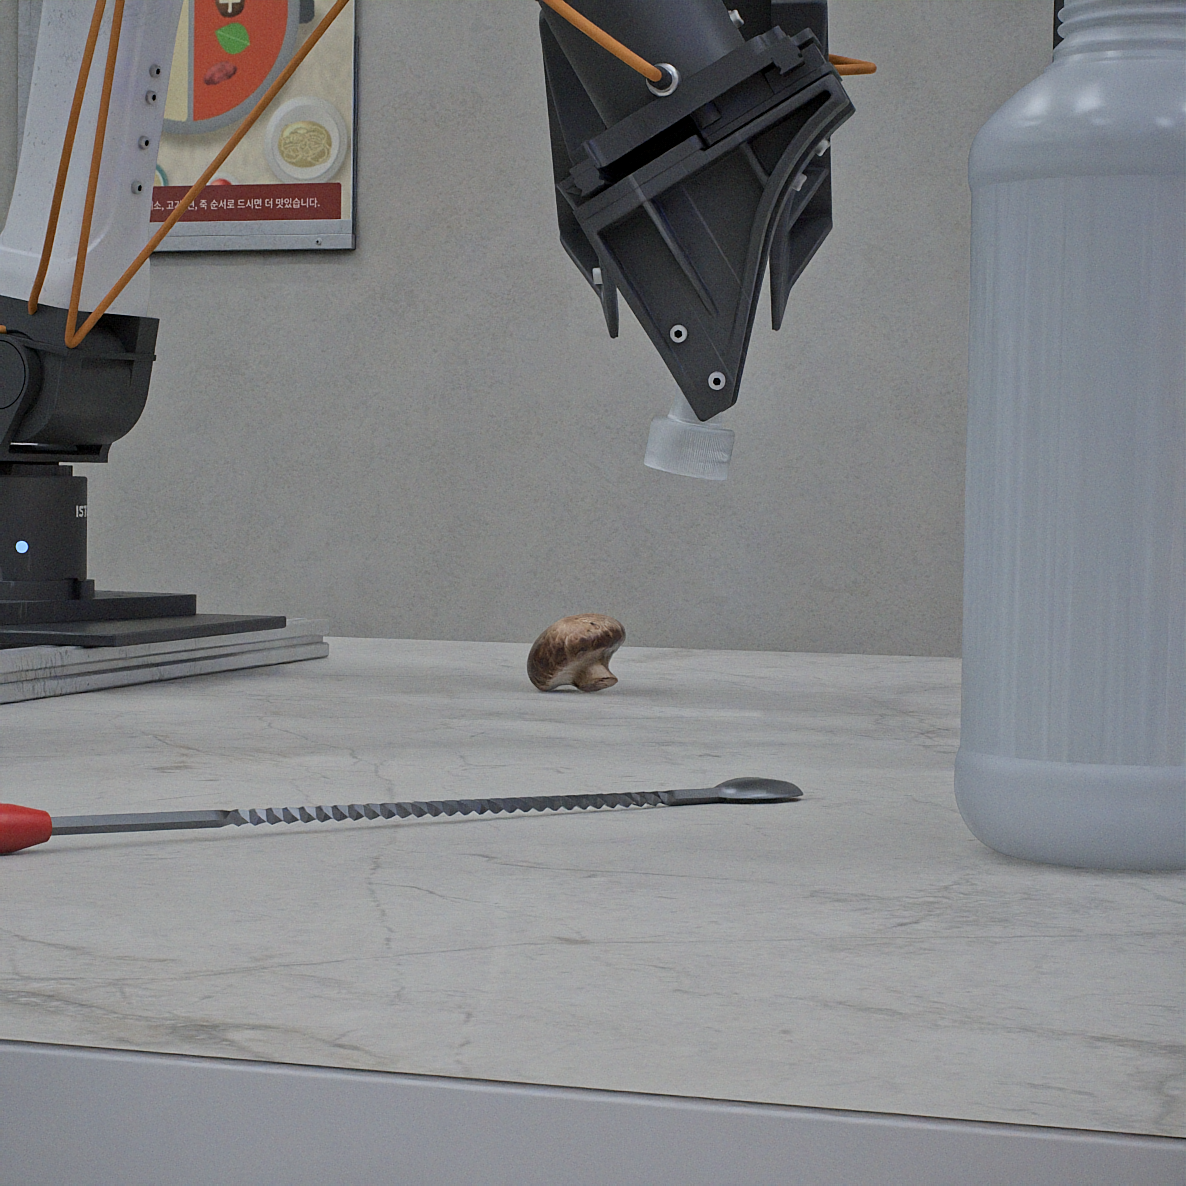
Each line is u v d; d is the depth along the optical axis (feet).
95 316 4.315
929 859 2.439
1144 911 2.156
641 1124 1.490
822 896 2.210
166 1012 1.691
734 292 3.288
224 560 7.991
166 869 2.306
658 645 7.597
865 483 7.404
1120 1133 1.418
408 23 7.763
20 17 8.098
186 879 2.251
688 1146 1.483
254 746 3.373
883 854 2.468
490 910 2.112
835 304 7.414
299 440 7.906
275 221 7.870
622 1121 1.493
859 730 3.720
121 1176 1.585
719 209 3.276
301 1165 1.551
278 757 3.245
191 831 2.556
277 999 1.739
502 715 3.874
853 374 7.405
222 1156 1.565
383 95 7.793
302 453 7.905
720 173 3.270
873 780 3.089
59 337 4.351
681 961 1.899
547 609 7.692
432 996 1.757
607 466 7.625
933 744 3.533
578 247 3.717
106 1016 1.676
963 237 7.302
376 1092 1.536
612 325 3.553
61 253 4.363
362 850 2.443
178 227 7.964
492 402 7.723
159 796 2.832
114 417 4.494
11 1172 1.606
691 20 3.242
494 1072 1.533
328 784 2.966
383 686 4.384
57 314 4.352
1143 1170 1.411
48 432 4.399
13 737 3.443
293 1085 1.551
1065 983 1.836
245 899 2.149
